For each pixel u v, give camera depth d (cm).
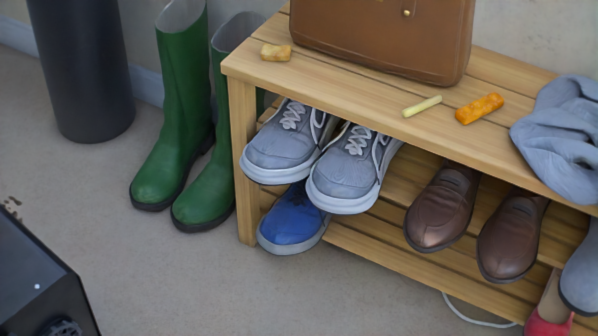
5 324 100.1
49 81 158.8
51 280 104.3
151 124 174.7
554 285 128.8
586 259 106.5
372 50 112.5
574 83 110.1
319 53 119.9
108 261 145.3
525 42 118.7
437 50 108.2
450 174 116.7
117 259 145.8
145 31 166.2
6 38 196.2
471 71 117.5
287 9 129.2
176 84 149.7
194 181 154.0
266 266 145.5
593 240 108.2
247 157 122.0
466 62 112.9
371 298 140.5
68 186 159.8
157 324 135.2
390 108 110.4
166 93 151.8
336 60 118.7
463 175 116.4
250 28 145.3
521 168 101.9
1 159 165.5
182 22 151.6
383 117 108.9
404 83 114.8
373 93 112.9
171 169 156.2
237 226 152.7
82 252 146.8
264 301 139.6
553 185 97.8
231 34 144.6
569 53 115.6
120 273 143.3
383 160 124.3
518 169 101.7
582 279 104.4
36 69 190.1
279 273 144.4
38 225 151.5
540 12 113.7
